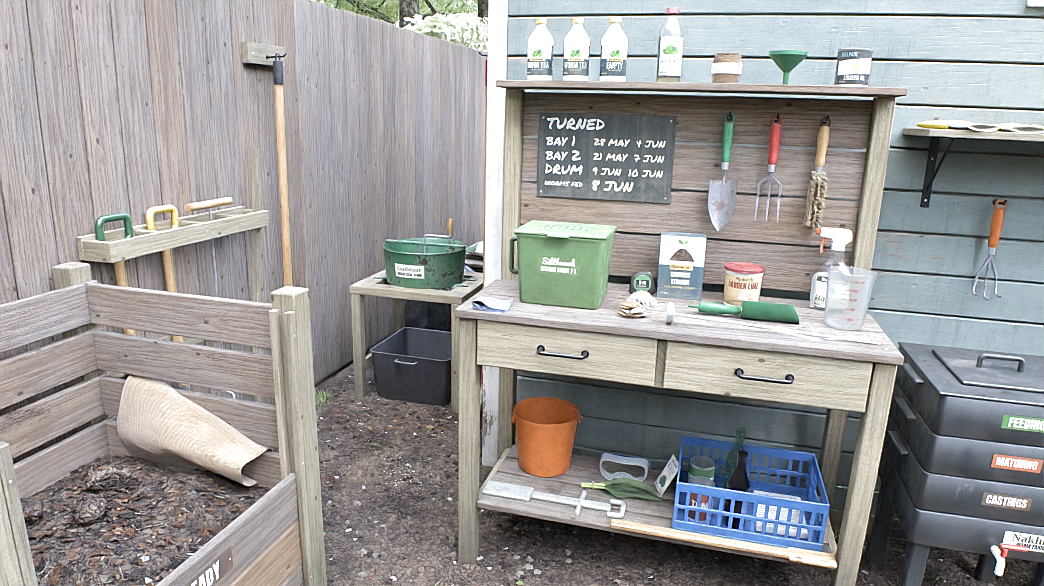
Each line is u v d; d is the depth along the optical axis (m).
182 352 1.813
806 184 1.926
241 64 2.578
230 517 1.661
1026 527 1.601
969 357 1.806
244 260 2.712
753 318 1.799
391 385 3.217
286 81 2.864
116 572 1.385
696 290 1.984
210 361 1.792
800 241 1.967
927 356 1.838
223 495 1.732
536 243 1.852
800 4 1.932
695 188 2.017
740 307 1.814
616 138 2.042
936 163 1.928
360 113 3.498
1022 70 1.811
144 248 2.043
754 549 1.780
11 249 1.762
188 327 1.787
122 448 1.970
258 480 1.844
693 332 1.689
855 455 1.678
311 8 2.986
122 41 2.038
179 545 1.512
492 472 2.207
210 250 2.515
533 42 1.963
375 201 3.752
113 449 1.982
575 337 1.771
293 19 2.872
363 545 2.134
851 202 1.903
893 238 2.008
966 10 1.816
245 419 1.805
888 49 1.895
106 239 2.029
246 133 2.648
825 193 1.852
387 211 3.906
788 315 1.754
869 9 1.884
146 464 1.899
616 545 2.166
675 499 1.865
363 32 3.444
